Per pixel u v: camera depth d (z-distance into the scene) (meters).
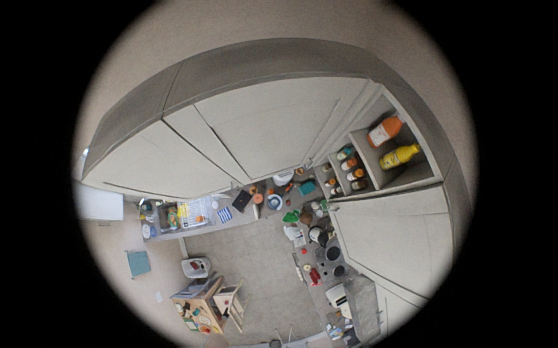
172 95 0.172
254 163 0.526
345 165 0.561
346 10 0.189
